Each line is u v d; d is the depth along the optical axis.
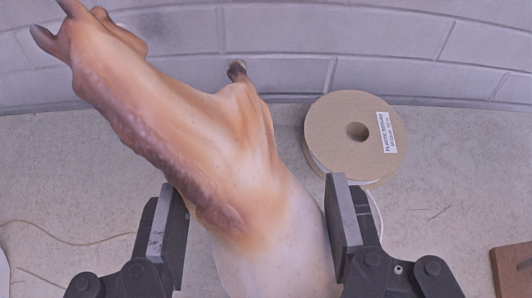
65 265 0.323
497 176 0.385
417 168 0.388
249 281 0.134
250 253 0.130
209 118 0.118
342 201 0.129
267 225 0.129
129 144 0.099
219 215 0.120
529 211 0.363
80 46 0.090
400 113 0.422
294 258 0.132
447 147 0.402
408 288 0.104
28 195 0.357
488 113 0.430
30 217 0.345
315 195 0.370
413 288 0.104
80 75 0.089
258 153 0.128
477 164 0.392
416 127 0.414
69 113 0.411
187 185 0.110
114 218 0.351
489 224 0.356
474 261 0.336
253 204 0.125
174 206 0.132
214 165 0.114
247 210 0.124
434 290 0.097
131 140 0.098
